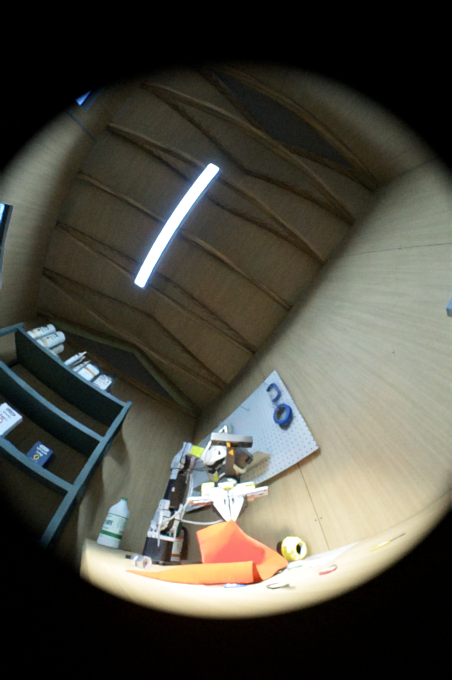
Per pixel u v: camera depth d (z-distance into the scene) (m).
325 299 0.978
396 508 0.181
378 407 0.388
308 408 0.652
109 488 0.729
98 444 0.673
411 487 0.185
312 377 0.741
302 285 1.425
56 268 1.227
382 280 0.597
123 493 0.759
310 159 1.148
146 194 1.243
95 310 1.351
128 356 2.070
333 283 0.977
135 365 2.029
